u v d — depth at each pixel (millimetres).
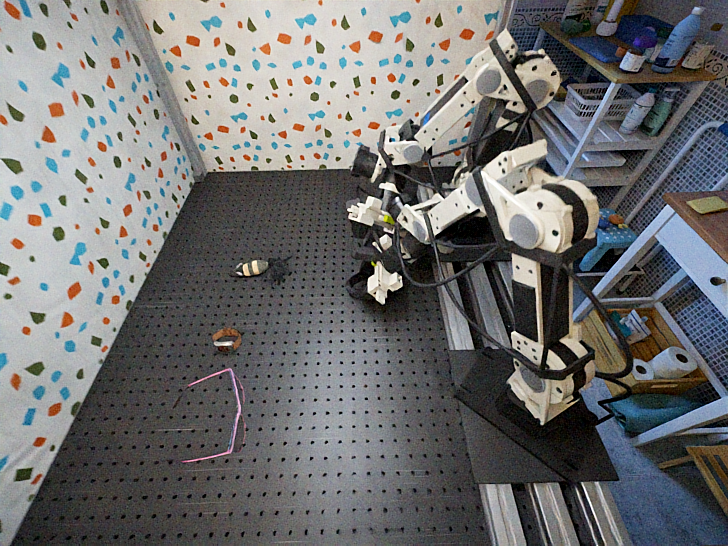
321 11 820
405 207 628
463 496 545
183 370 693
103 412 640
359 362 698
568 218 357
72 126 645
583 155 1723
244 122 1030
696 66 1345
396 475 565
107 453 594
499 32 836
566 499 540
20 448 533
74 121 650
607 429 1396
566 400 451
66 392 618
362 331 746
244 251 912
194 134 1057
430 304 790
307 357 707
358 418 626
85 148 675
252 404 646
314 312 780
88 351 670
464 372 633
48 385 583
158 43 866
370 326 754
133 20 809
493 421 566
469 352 659
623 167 1782
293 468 574
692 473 1289
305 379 676
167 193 963
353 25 843
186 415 634
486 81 575
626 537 477
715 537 1165
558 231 357
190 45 870
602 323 1532
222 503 544
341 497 546
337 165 1153
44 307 579
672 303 1574
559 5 1813
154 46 868
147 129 877
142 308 795
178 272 867
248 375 683
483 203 427
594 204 369
